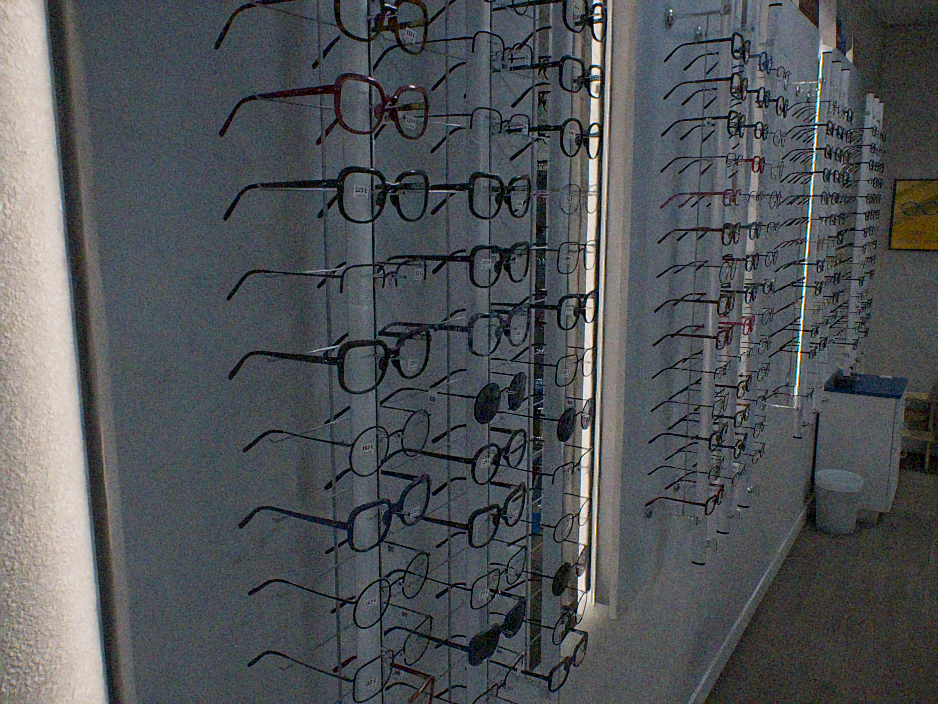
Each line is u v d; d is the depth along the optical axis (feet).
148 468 2.481
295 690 3.153
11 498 2.435
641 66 5.568
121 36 2.269
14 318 2.391
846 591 12.799
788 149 9.845
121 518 2.420
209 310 2.622
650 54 5.689
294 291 2.940
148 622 2.536
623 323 5.814
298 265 2.945
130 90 2.308
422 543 3.816
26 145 2.372
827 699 10.033
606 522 6.193
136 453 2.440
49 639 2.583
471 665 3.461
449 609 3.515
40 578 2.537
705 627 9.851
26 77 2.354
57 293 2.495
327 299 2.664
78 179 2.370
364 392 2.477
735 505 10.590
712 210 5.936
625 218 5.686
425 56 3.473
